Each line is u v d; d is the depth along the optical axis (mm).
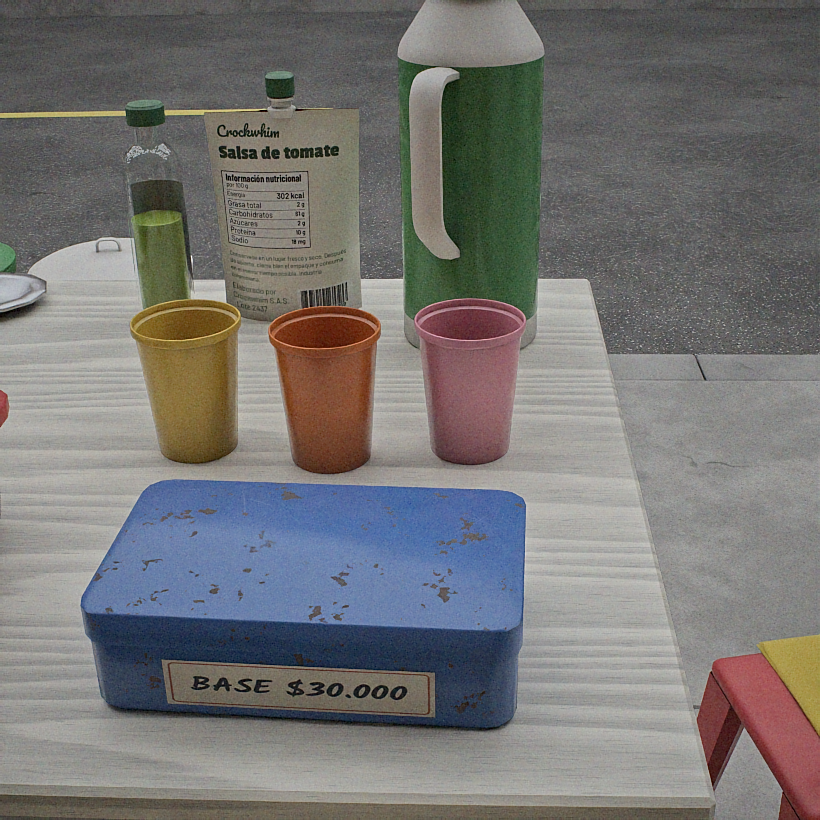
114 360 879
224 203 916
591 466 725
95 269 2222
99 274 2209
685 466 2346
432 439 738
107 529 671
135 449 755
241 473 725
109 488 712
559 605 600
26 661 567
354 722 526
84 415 799
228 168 903
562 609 597
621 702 534
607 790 486
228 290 950
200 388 712
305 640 503
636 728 519
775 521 2160
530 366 856
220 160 903
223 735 519
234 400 737
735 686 1333
